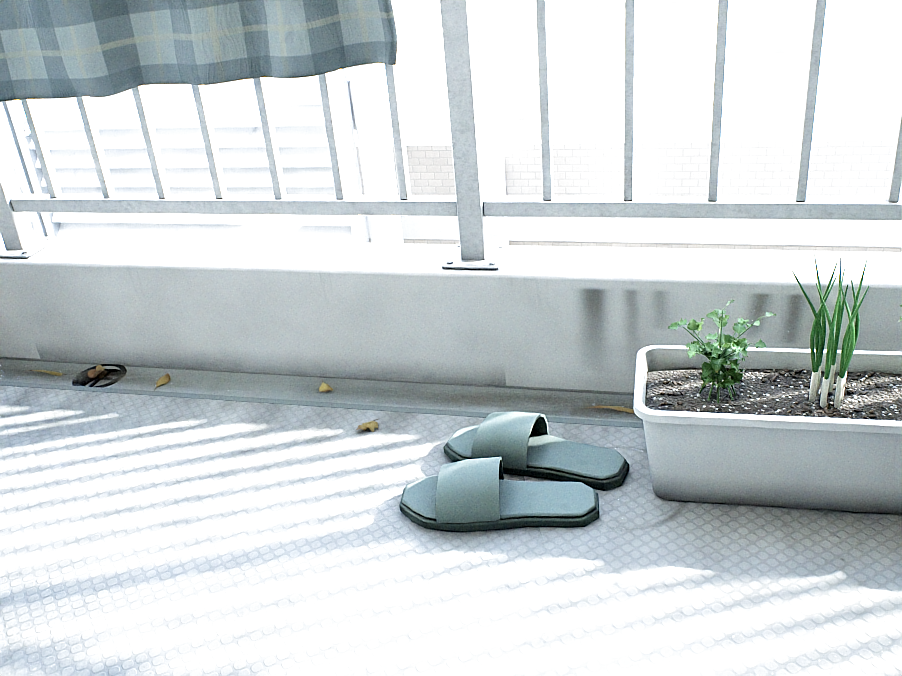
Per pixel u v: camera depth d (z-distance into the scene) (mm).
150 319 1568
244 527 1189
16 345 1674
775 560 1056
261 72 1343
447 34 1252
